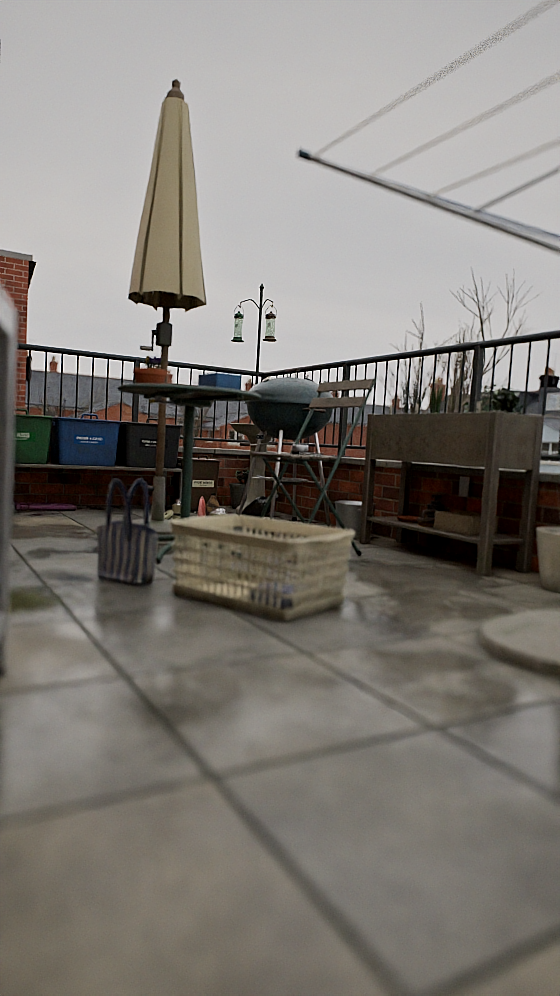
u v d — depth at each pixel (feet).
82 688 4.242
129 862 2.532
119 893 2.357
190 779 3.185
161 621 5.893
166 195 10.393
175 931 2.190
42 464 13.407
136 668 4.660
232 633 5.647
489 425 8.994
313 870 2.552
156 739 3.583
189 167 10.607
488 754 3.628
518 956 2.189
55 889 2.359
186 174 10.529
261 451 14.950
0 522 4.250
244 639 5.494
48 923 2.194
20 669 4.511
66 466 13.571
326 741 3.674
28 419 13.184
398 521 10.973
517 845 2.793
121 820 2.805
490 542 9.058
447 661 5.217
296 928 2.235
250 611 6.343
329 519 13.161
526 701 4.452
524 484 9.488
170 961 2.063
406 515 11.849
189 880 2.448
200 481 15.321
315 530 7.203
